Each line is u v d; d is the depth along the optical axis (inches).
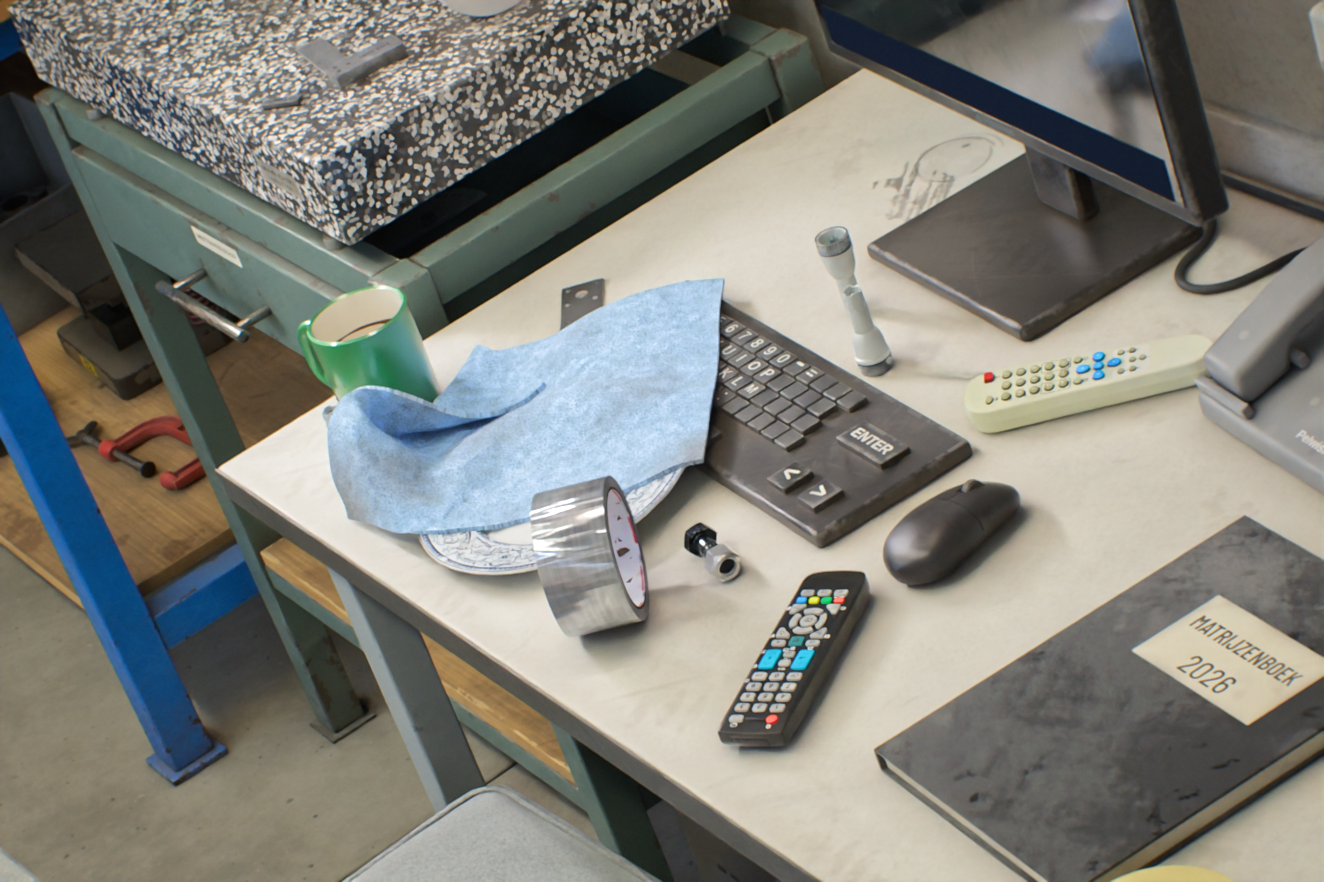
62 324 177.69
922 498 102.13
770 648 97.01
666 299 113.92
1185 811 86.45
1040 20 103.06
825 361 108.68
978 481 99.50
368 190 119.14
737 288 115.06
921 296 111.14
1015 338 107.49
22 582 174.95
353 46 124.50
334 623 146.95
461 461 109.66
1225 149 111.52
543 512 99.87
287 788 153.87
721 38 126.79
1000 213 112.62
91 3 134.97
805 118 123.04
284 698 159.59
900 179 117.51
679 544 104.07
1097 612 93.95
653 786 96.49
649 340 112.16
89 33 132.68
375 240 134.23
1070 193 110.12
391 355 112.59
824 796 92.47
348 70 121.86
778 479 103.78
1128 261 107.97
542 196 120.91
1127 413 102.41
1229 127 110.67
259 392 165.84
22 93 202.59
